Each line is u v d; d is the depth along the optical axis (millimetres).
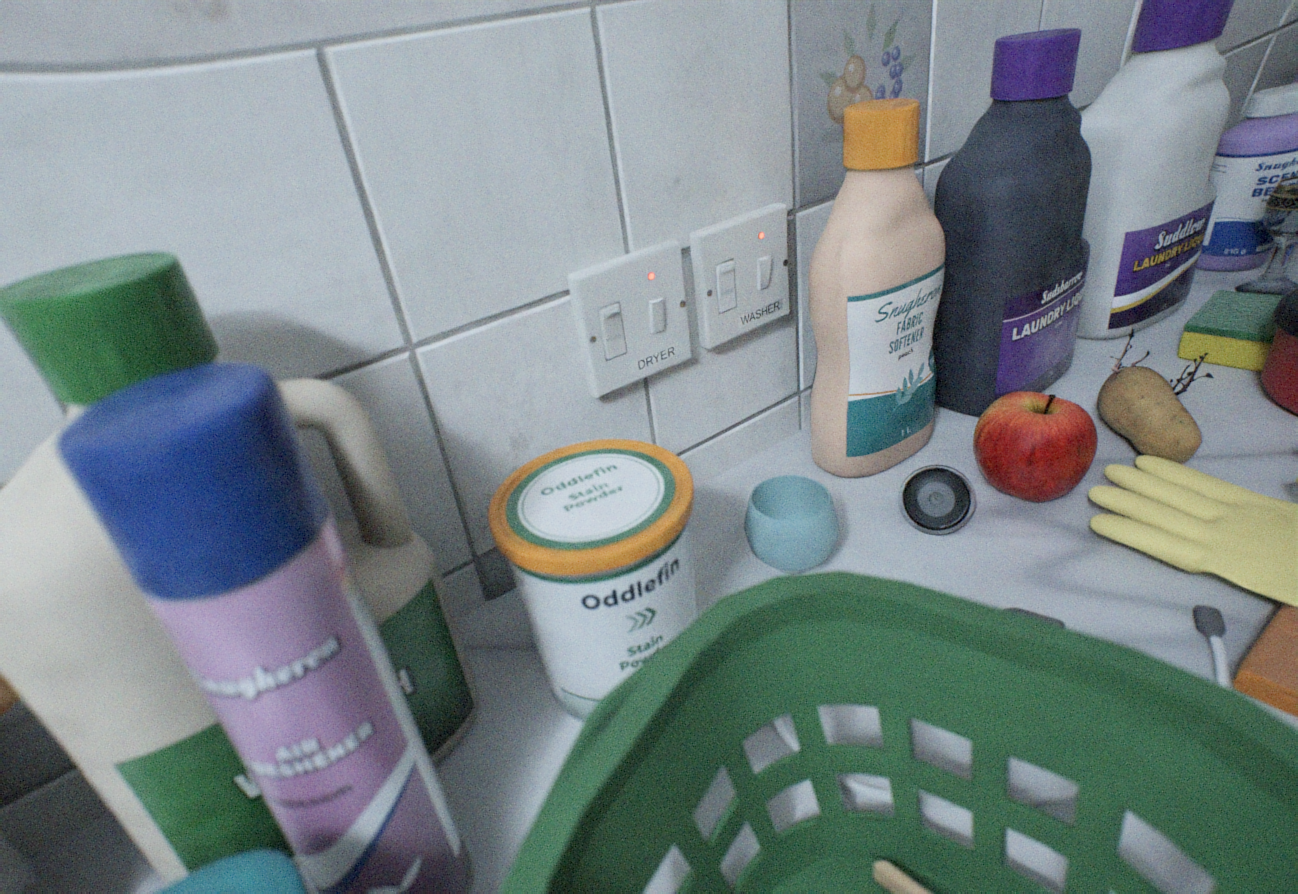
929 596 303
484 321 457
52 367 274
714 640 297
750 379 610
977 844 316
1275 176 791
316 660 256
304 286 389
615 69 451
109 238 336
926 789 323
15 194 316
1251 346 653
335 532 265
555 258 469
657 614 388
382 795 293
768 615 312
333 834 288
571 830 236
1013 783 367
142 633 292
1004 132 572
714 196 526
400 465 454
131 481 209
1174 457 539
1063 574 482
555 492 405
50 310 263
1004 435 525
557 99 436
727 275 539
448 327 443
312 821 283
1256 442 575
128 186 334
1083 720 276
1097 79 762
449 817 340
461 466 478
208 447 214
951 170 586
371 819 292
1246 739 239
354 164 386
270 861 253
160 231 346
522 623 506
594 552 355
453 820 347
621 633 383
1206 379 660
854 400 562
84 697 294
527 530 379
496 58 408
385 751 290
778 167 552
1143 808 270
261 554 233
